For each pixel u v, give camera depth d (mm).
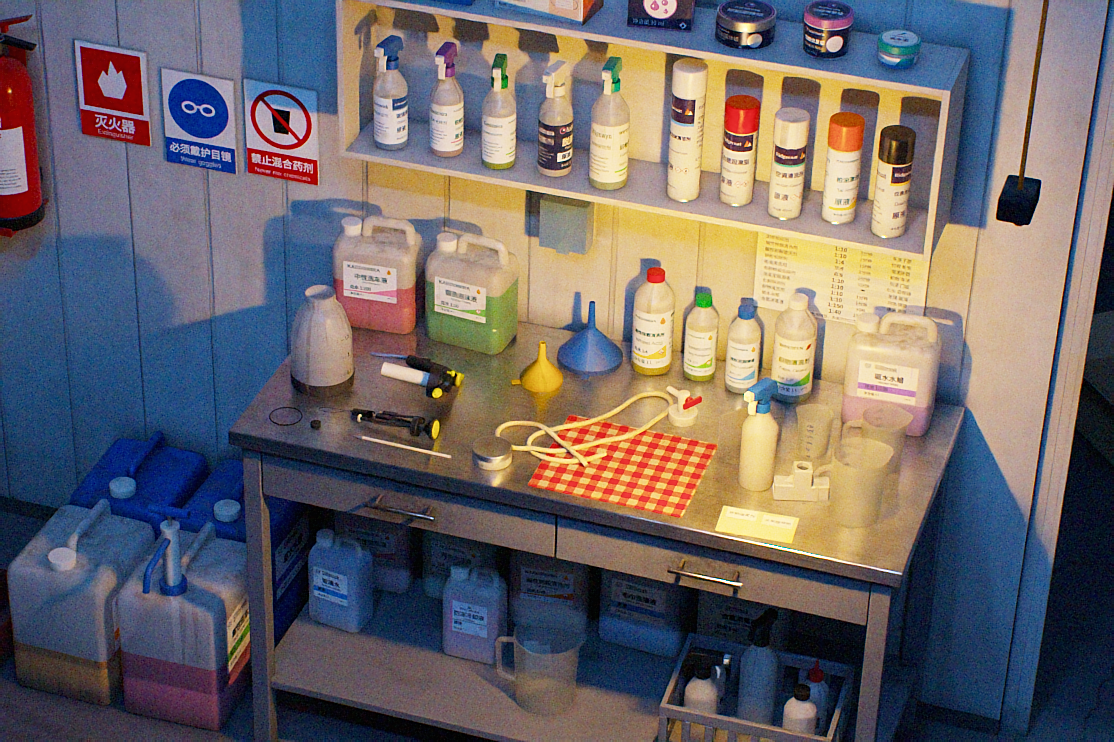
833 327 5663
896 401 5499
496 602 5837
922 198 5404
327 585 5966
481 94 5613
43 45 5956
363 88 5607
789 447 5494
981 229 5434
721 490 5360
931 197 5188
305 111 5806
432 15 5554
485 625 5867
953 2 5204
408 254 5732
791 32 5266
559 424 5547
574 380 5690
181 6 5781
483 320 5723
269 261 6054
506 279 5693
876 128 5358
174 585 5881
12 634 6212
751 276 5664
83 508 6163
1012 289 5481
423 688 5854
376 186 5856
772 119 5422
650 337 5658
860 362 5474
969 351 5587
